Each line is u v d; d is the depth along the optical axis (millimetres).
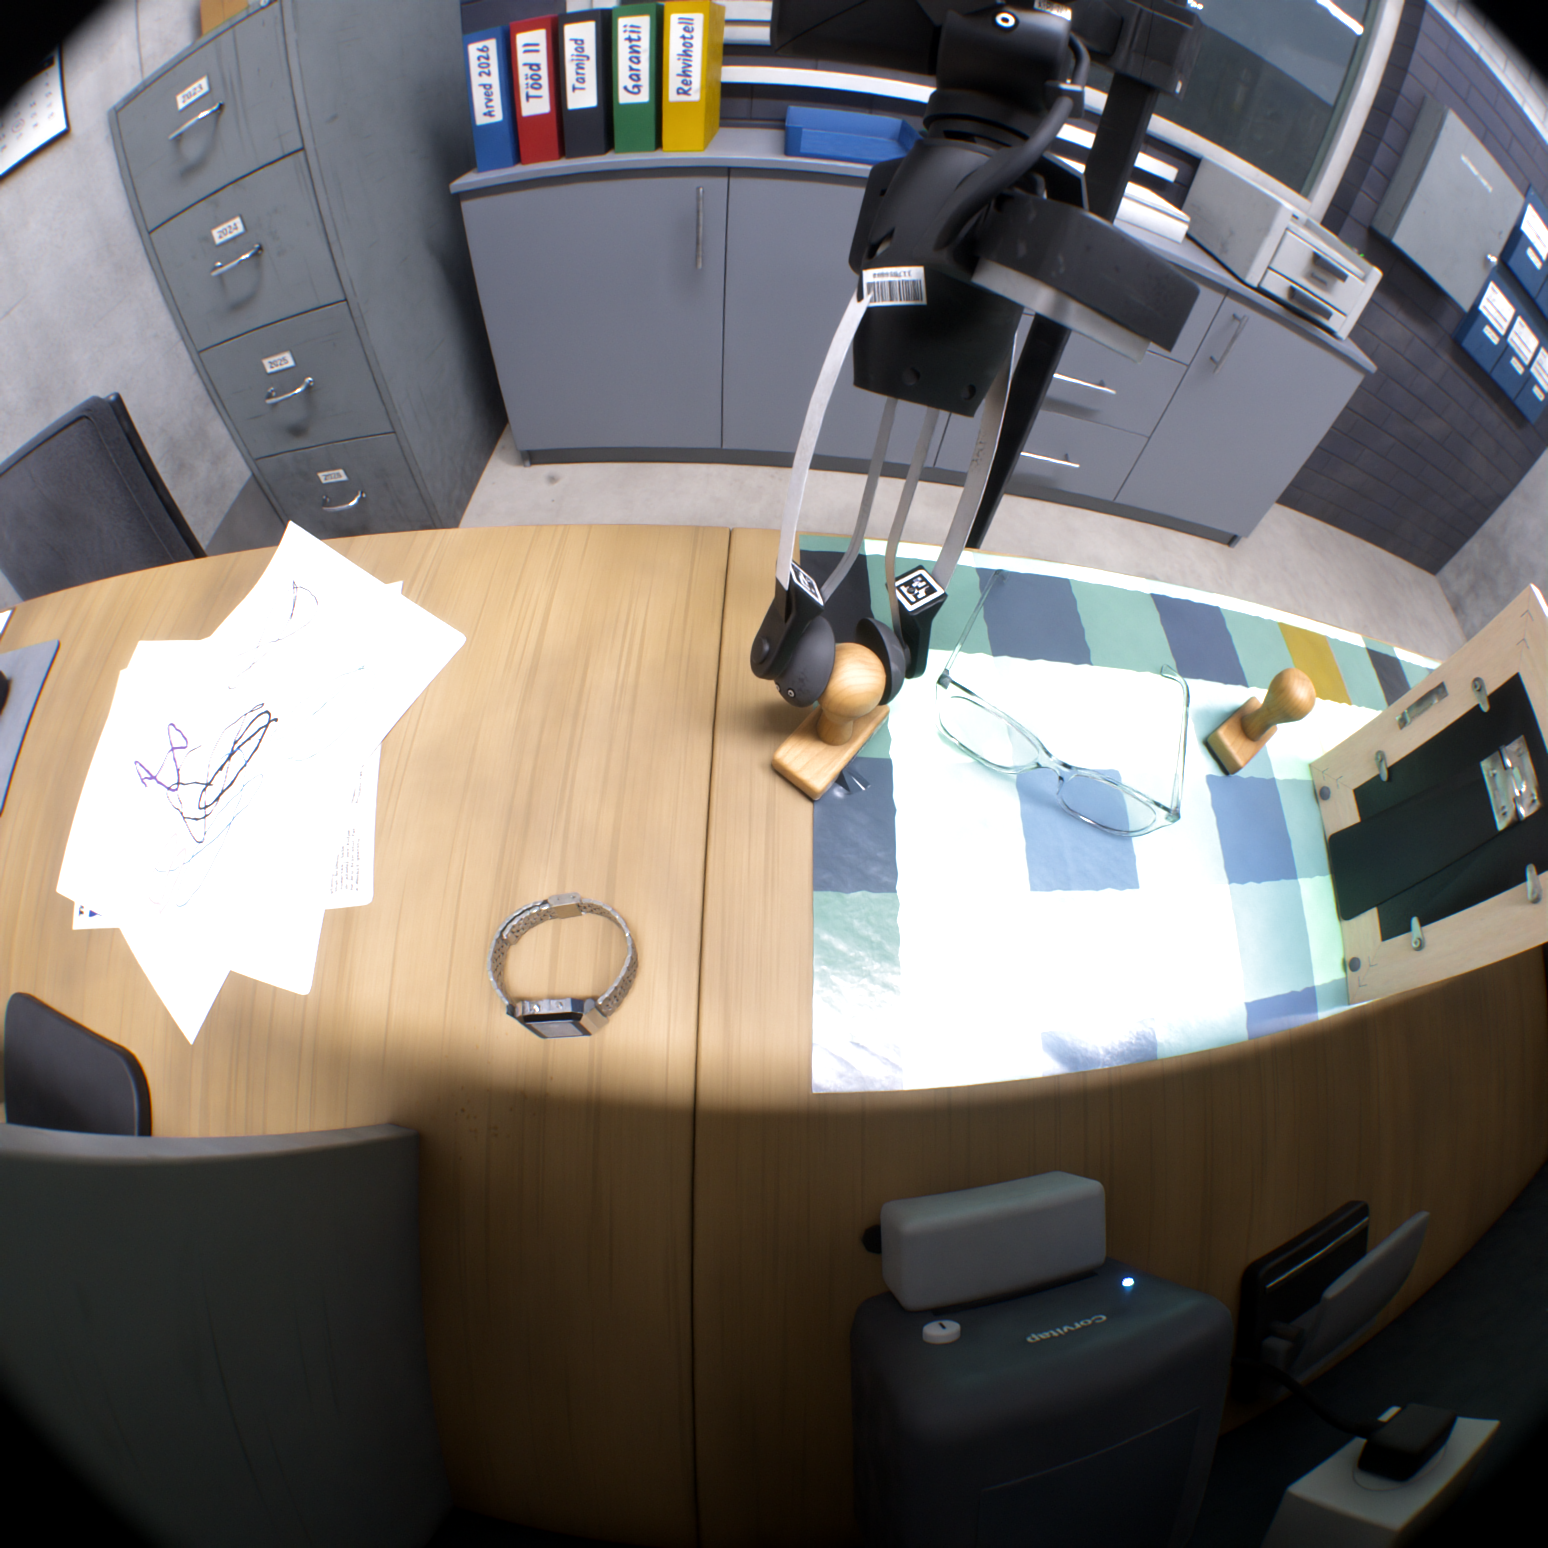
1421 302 839
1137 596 400
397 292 836
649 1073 254
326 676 321
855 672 258
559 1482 150
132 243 392
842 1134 249
